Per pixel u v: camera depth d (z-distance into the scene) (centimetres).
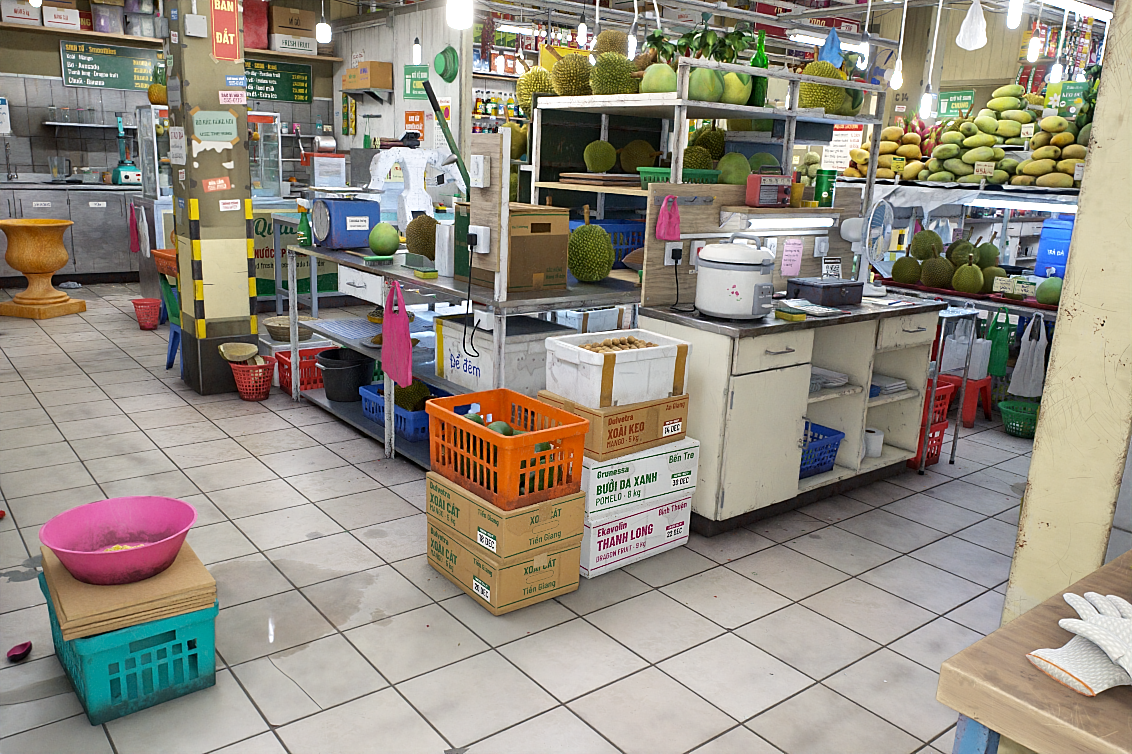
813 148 1170.7
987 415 475.1
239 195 446.5
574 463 256.3
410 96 811.8
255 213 663.0
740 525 320.4
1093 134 134.6
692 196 323.6
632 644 240.3
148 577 206.5
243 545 289.3
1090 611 102.8
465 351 300.1
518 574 252.9
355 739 196.9
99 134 813.8
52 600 204.2
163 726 198.6
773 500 321.1
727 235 338.3
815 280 346.6
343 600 257.0
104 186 771.2
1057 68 641.4
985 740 98.6
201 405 440.0
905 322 350.2
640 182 396.7
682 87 326.9
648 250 315.9
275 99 902.7
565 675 224.6
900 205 495.9
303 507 321.7
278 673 220.2
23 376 478.6
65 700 206.2
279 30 860.5
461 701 212.2
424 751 194.0
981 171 467.9
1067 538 144.8
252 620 244.1
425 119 796.5
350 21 886.9
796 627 252.8
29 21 736.9
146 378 485.0
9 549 279.6
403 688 216.3
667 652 237.1
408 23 799.5
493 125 1013.1
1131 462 135.9
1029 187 449.4
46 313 629.5
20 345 547.8
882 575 287.5
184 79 419.4
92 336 580.8
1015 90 523.9
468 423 250.2
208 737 195.6
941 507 347.8
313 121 933.6
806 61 1146.2
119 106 818.8
